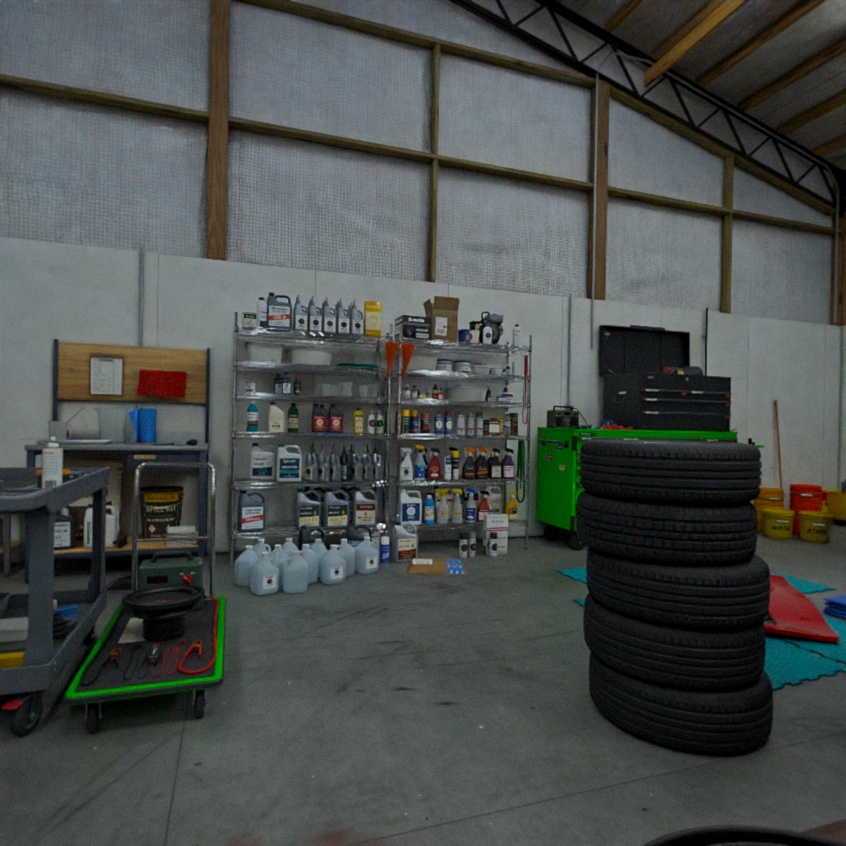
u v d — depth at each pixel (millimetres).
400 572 4040
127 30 4363
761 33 5337
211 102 4467
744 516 1886
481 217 5347
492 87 5391
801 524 5493
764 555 4816
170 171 4462
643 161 5944
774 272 6544
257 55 4695
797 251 6699
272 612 3140
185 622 2492
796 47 5407
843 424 6727
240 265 4537
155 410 4214
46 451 2091
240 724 1972
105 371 4179
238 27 4637
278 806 1555
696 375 5257
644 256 5945
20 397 4059
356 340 4587
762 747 1890
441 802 1584
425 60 5165
